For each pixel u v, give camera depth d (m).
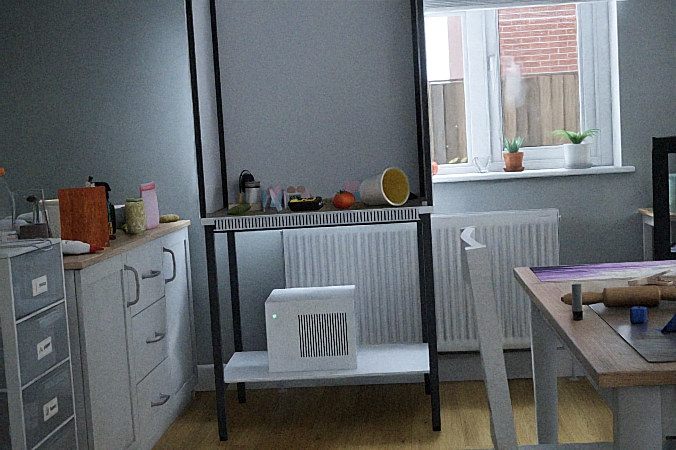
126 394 3.429
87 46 4.571
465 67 4.650
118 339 3.369
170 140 4.585
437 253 4.422
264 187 4.356
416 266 4.438
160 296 3.923
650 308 1.967
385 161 4.327
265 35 4.298
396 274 4.442
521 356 4.552
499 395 1.713
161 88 4.566
